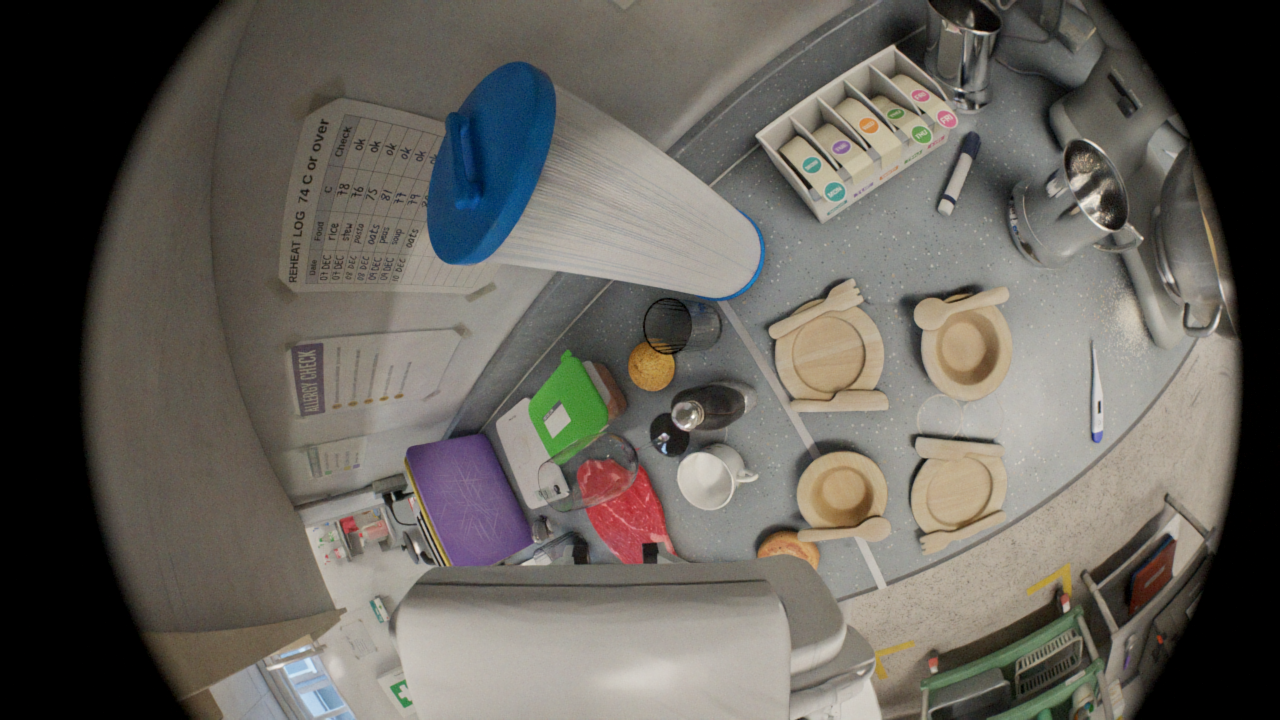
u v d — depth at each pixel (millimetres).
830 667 96
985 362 282
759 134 315
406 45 126
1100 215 122
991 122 225
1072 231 145
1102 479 562
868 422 380
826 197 297
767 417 451
